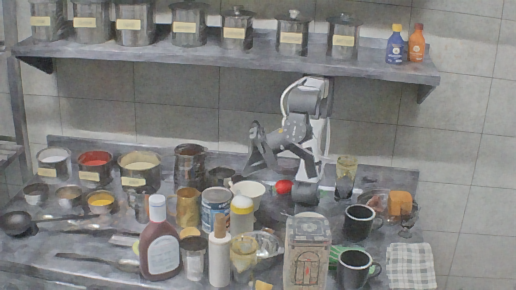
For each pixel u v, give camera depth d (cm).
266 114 192.1
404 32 174.1
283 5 176.0
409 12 171.2
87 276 147.8
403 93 182.5
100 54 163.5
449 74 177.5
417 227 176.5
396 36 156.4
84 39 166.7
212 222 167.7
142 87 194.0
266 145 140.4
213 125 196.4
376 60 162.5
